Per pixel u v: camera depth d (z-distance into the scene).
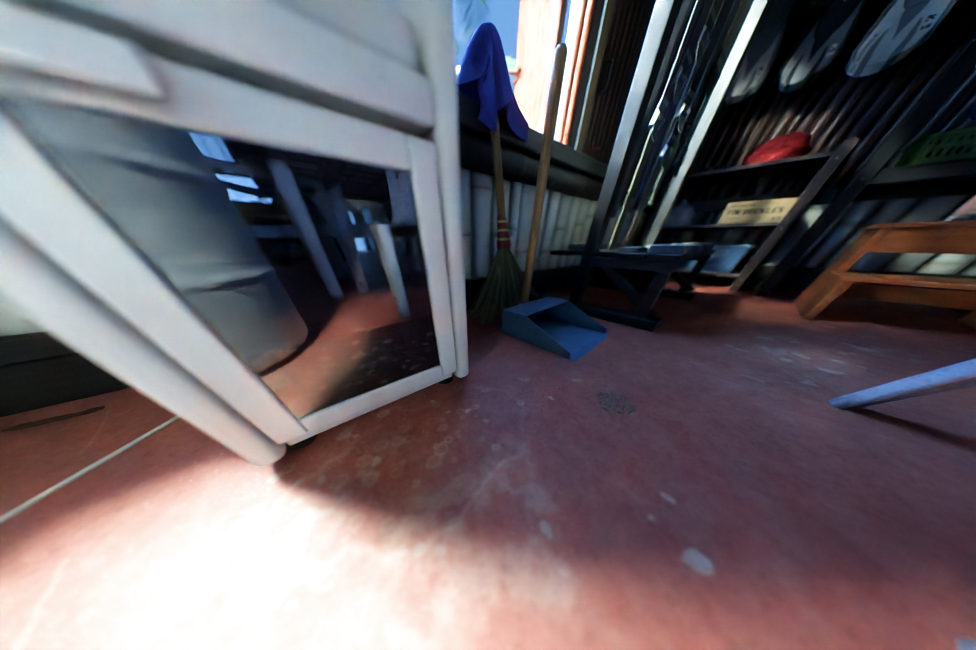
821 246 1.161
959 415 0.351
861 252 0.762
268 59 0.127
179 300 0.151
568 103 0.734
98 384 0.383
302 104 0.143
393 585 0.176
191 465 0.269
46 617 0.160
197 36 0.112
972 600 0.169
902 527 0.213
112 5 0.097
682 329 0.691
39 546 0.197
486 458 0.279
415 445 0.296
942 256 0.955
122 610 0.163
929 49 0.830
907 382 0.313
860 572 0.184
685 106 0.635
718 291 1.223
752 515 0.222
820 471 0.264
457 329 0.341
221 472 0.261
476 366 0.483
